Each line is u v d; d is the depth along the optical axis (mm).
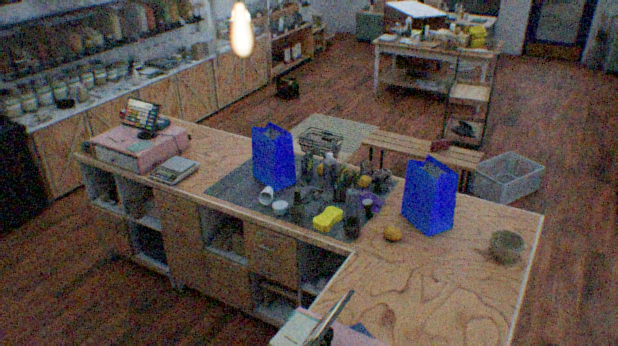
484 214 2764
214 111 6492
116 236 3678
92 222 4426
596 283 3655
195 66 5939
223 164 3314
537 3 8086
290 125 6180
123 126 3499
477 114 6391
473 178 4702
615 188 4790
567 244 4055
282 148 2949
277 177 2980
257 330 3313
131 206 3426
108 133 3420
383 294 2233
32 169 4303
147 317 3429
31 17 4519
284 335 1814
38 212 4578
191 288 3672
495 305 2164
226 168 3265
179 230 3209
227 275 3154
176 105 5826
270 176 2986
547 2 12503
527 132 5903
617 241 4080
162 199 3151
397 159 5366
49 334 3310
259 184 3078
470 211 2792
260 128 3009
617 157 5331
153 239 3531
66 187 4773
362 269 2381
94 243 4161
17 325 3383
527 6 8168
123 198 3462
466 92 5457
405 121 6233
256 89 7220
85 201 4729
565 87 7193
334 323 1896
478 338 2007
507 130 5960
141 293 3635
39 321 3412
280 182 3018
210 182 3112
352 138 5815
